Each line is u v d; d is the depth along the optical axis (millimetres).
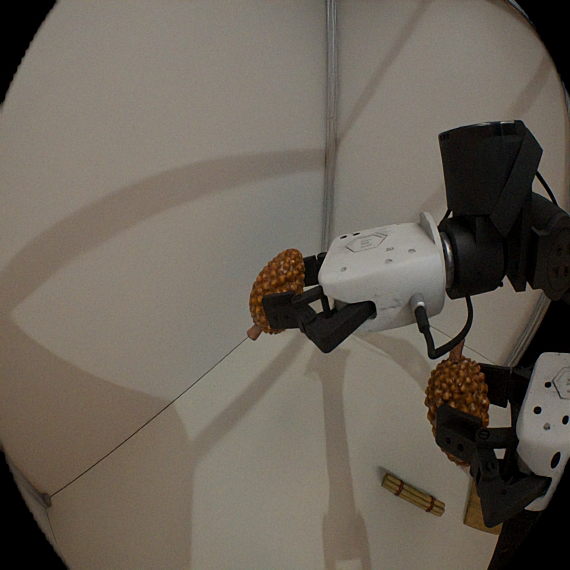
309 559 192
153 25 155
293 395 451
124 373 298
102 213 211
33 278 122
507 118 202
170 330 374
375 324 130
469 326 86
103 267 233
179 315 384
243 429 386
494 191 74
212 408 419
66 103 103
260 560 191
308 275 237
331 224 770
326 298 153
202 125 302
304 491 288
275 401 440
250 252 505
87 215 191
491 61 166
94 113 150
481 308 419
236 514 252
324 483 297
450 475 239
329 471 314
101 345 249
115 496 205
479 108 258
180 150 287
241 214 444
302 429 386
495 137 61
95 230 208
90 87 126
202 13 202
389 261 117
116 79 155
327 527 234
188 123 280
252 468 323
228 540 213
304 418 405
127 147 213
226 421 398
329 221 747
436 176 426
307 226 684
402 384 440
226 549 199
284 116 445
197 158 318
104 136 177
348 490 281
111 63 136
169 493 257
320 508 262
